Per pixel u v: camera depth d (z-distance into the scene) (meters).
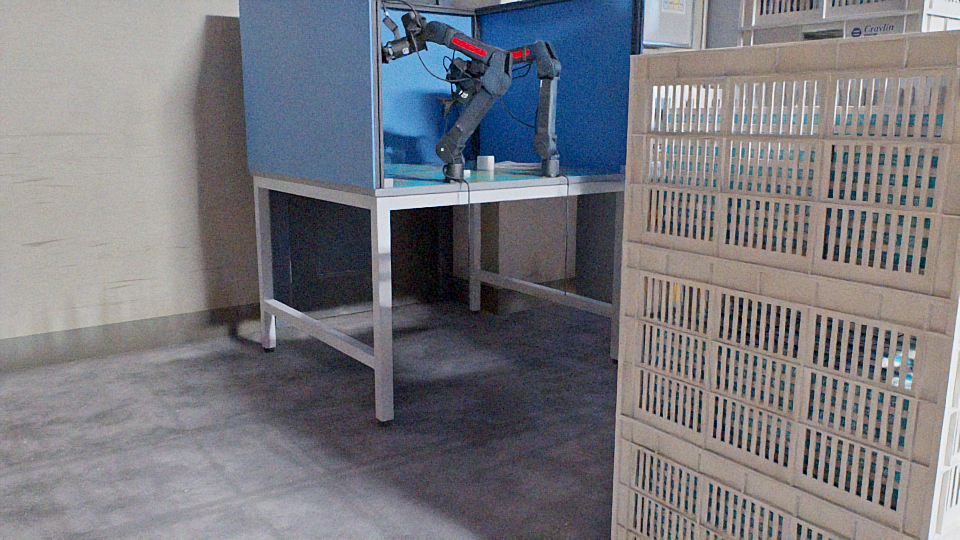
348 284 3.707
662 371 1.457
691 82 1.329
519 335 3.403
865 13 1.813
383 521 1.847
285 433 2.355
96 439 2.309
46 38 2.811
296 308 3.570
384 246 2.297
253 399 2.635
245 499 1.951
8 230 2.839
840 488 1.189
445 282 4.007
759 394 1.290
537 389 2.735
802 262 1.198
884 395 1.117
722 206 1.306
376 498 1.958
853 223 1.159
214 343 3.276
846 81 1.110
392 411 2.409
